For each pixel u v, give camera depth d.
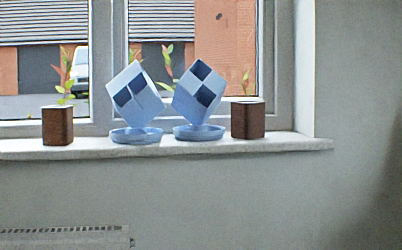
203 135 1.363
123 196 1.335
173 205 1.362
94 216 1.327
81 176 1.310
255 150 1.350
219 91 1.381
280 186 1.410
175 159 1.349
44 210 1.301
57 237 1.238
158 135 1.349
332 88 1.407
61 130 1.305
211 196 1.378
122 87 1.332
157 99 1.344
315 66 1.391
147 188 1.344
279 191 1.411
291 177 1.413
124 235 1.268
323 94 1.404
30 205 1.293
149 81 1.358
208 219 1.383
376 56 1.421
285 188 1.413
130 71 1.347
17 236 1.219
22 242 1.222
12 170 1.275
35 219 1.299
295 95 1.552
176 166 1.352
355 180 1.450
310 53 1.417
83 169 1.309
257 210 1.406
